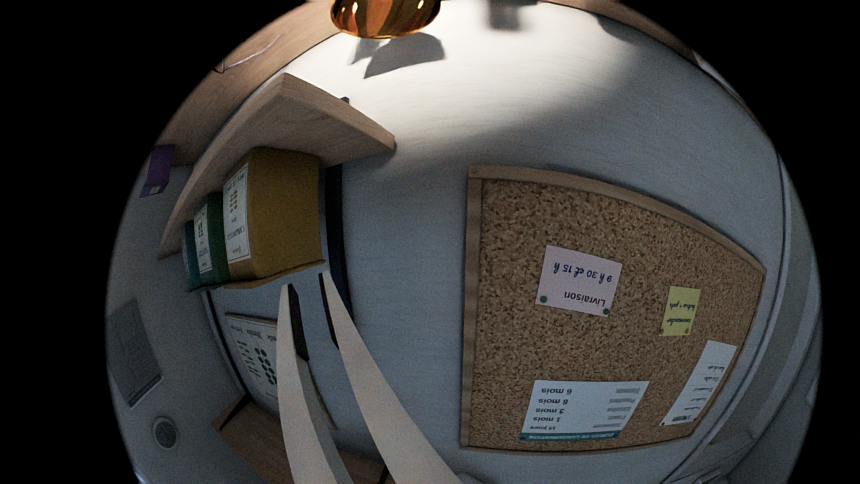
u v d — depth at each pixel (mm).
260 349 402
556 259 221
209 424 414
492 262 236
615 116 135
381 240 257
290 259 164
